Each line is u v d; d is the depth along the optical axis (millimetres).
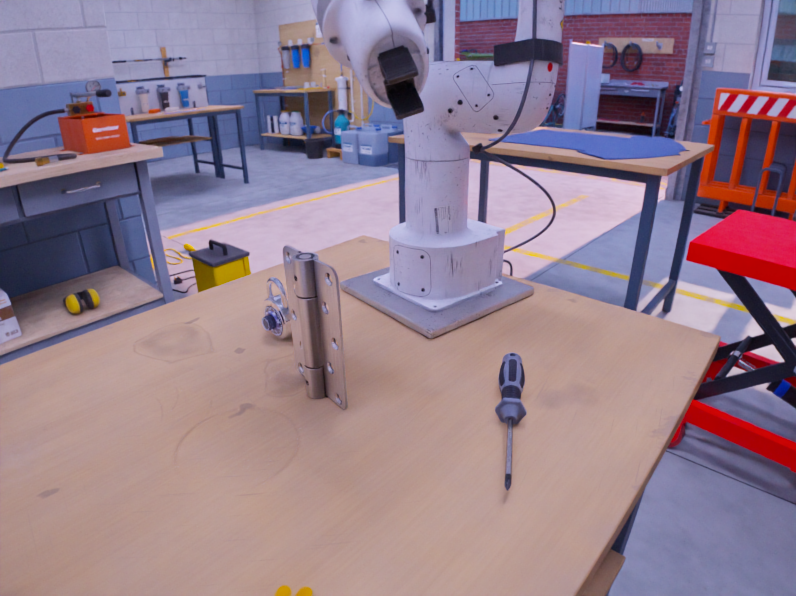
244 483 376
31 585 289
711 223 3671
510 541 322
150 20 6383
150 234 1971
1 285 2088
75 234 2276
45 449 408
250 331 599
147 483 375
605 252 3111
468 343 561
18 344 1703
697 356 519
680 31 7814
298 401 471
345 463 395
